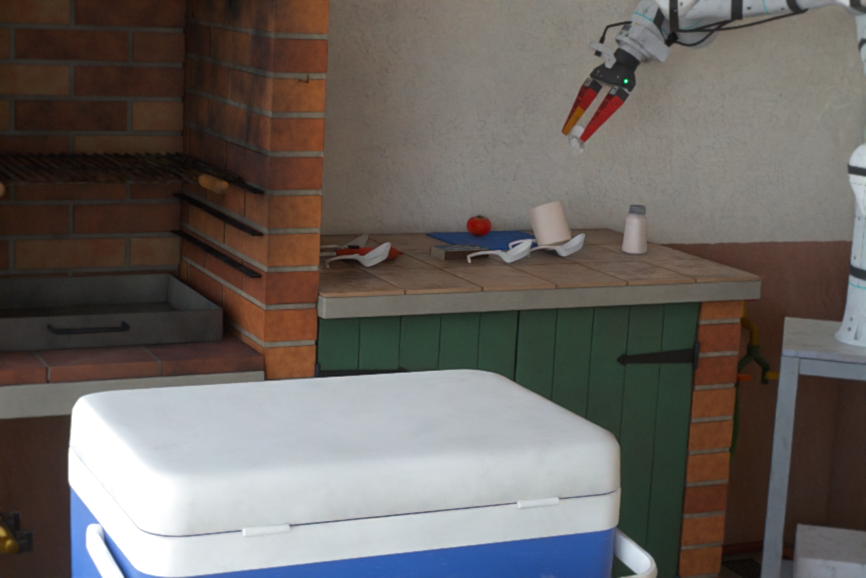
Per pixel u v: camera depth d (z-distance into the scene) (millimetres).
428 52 3927
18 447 3701
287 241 3204
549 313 3484
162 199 3657
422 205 3998
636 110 4195
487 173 4054
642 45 3824
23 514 3736
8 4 3437
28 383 3038
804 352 3489
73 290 3556
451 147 4000
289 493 1449
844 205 4525
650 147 4233
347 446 1520
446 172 4008
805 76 4389
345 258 3499
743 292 3638
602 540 1597
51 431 3725
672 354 3630
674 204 4297
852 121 4482
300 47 3139
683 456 3699
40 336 3160
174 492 1408
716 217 4359
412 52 3910
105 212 3607
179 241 3690
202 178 3129
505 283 3421
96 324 3201
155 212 3653
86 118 3551
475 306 3368
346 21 3827
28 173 3181
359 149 3902
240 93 3295
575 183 4162
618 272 3613
